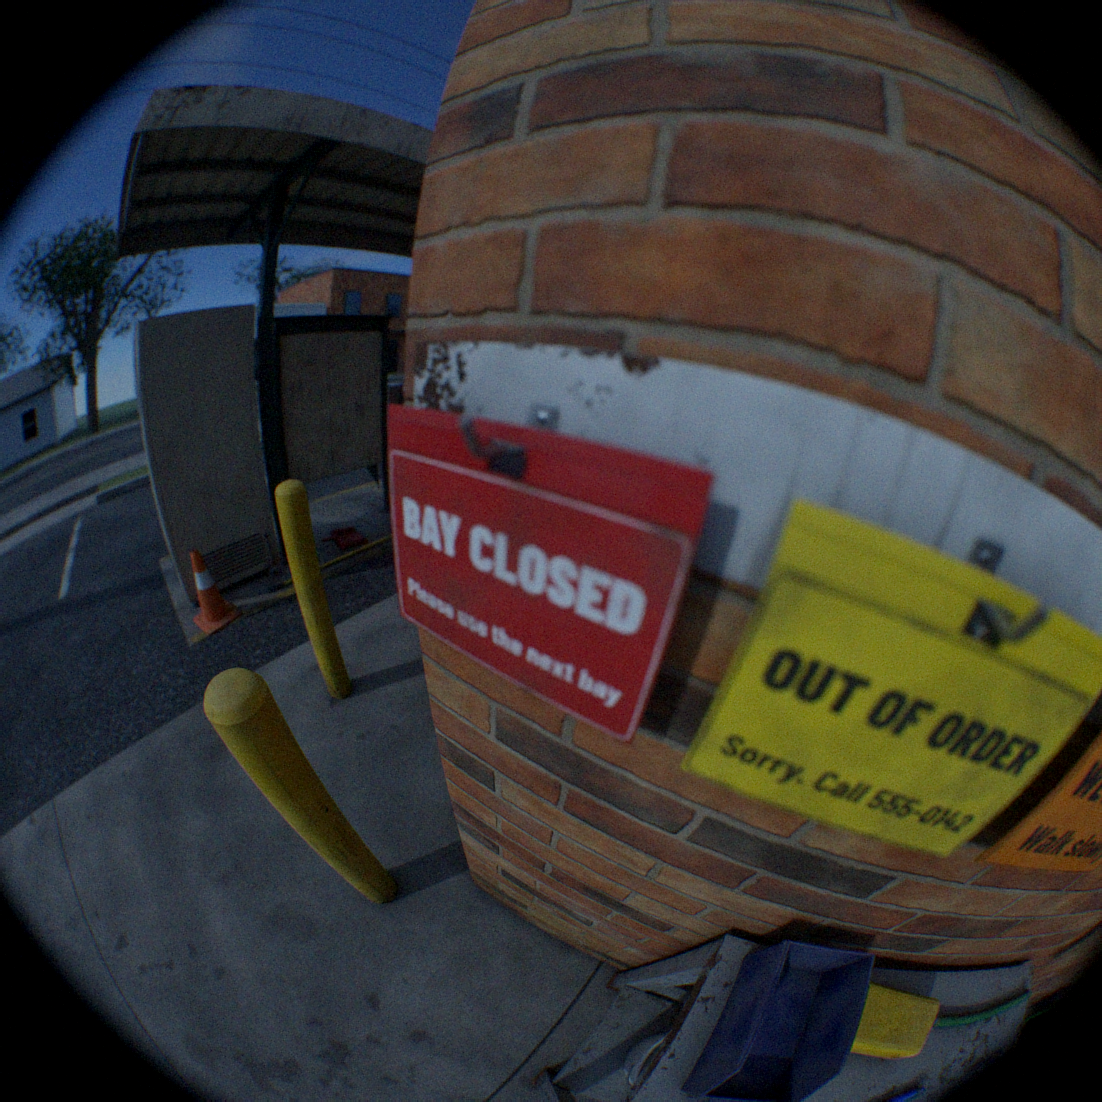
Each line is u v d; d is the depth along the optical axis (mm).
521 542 259
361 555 2685
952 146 58
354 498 3614
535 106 163
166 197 853
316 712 1471
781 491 201
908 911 230
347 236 2768
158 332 1093
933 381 137
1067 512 102
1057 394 89
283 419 2260
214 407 1588
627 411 231
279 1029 320
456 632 334
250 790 1049
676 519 200
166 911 462
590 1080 343
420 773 1334
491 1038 520
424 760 1390
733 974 312
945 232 95
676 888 411
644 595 225
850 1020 154
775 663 196
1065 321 67
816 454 184
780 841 292
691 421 213
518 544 261
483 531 274
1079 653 89
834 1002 205
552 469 228
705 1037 227
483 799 574
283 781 483
